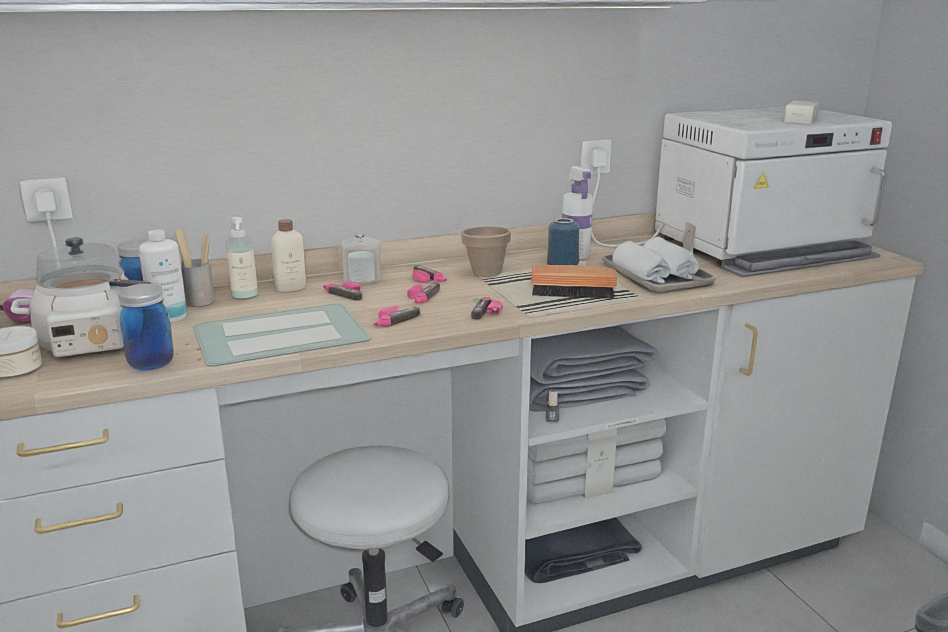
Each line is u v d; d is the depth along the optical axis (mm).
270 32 1722
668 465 2134
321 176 1865
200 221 1799
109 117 1664
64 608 1490
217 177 1781
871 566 2321
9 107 1593
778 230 1954
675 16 2060
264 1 1400
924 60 2190
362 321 1652
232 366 1454
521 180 2055
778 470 2085
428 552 1751
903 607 2167
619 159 2140
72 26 1586
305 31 1747
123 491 1456
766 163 1873
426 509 1730
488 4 1596
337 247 1918
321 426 2057
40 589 1461
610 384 1939
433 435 2190
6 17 1542
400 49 1834
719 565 2125
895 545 2409
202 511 1527
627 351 1927
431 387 2138
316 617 2127
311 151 1837
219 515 1542
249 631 2080
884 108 2327
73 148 1658
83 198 1696
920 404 2350
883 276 1976
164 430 1446
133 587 1527
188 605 1583
